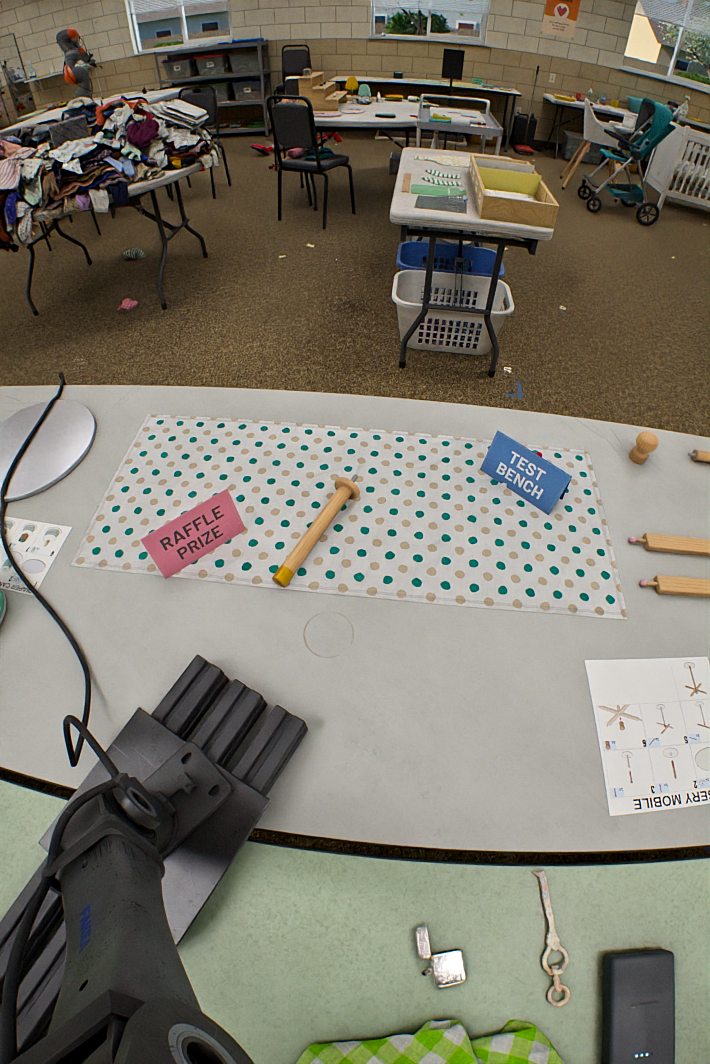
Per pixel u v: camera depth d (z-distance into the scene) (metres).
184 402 0.877
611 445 0.828
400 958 0.401
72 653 0.583
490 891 0.438
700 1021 0.338
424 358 2.210
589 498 0.750
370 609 0.632
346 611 0.630
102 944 0.186
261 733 0.498
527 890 0.437
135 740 0.481
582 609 0.633
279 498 0.739
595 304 2.637
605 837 0.465
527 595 0.646
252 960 0.396
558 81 4.721
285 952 0.402
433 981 0.387
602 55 4.340
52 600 0.628
